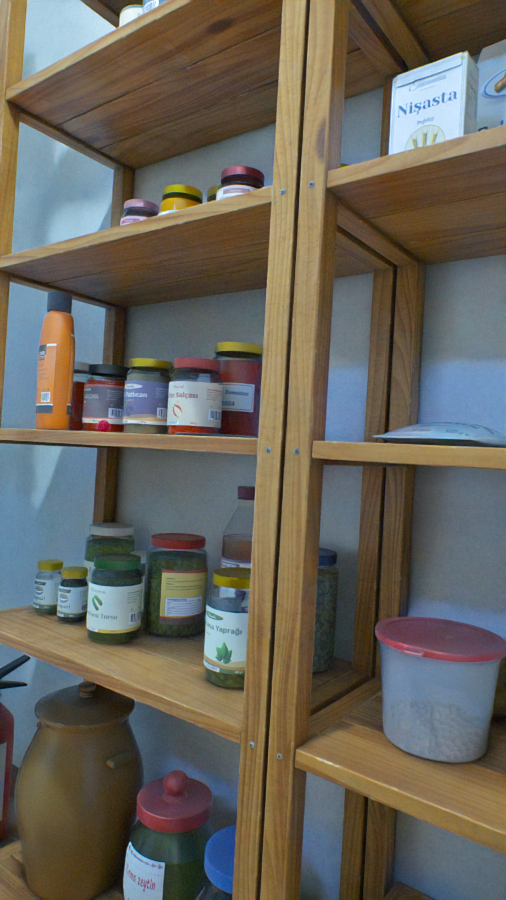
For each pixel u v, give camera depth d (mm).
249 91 1009
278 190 709
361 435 979
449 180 638
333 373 1014
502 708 761
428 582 904
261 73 957
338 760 648
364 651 919
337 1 678
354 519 980
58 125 1151
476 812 565
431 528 904
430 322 918
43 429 1018
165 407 992
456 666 874
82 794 1006
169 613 1020
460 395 887
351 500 985
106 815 1019
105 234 895
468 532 872
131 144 1207
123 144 1209
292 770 667
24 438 996
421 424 743
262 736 691
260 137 1126
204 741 1146
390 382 925
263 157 1120
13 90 1059
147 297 1215
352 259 910
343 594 986
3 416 1595
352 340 996
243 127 1120
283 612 681
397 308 910
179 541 1029
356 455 638
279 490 694
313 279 675
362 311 987
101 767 1031
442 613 890
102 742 1047
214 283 1085
